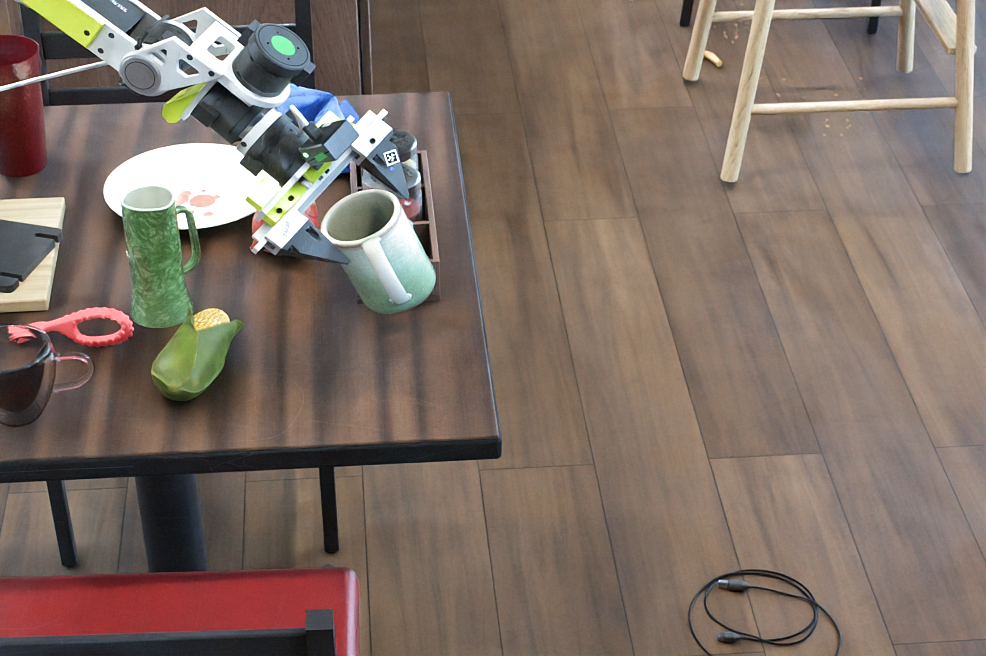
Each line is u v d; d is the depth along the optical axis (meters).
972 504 2.933
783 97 4.038
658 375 3.209
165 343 2.022
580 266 3.488
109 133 2.401
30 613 2.063
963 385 3.189
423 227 2.126
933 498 2.945
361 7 3.172
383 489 2.958
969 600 2.755
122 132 2.404
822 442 3.060
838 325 3.334
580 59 4.181
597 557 2.829
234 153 2.323
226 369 1.984
